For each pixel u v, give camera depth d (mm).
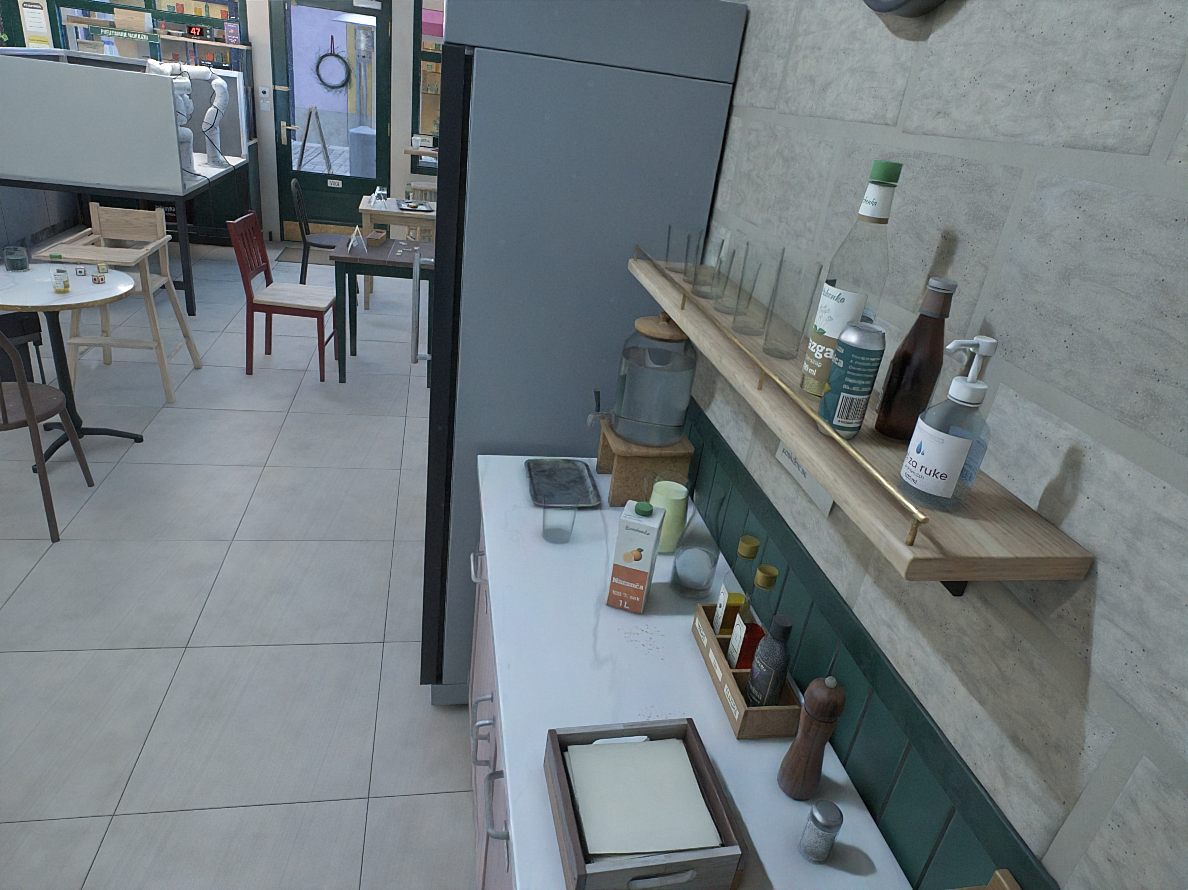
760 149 1515
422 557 2968
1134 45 704
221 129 6185
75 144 4524
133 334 4670
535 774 1040
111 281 3189
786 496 1353
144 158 4619
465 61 1530
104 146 4554
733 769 1090
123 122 4517
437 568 2042
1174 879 639
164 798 1910
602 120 1615
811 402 1005
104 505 3013
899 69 1062
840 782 1094
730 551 1587
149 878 1728
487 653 1698
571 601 1393
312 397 4174
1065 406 769
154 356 4406
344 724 2190
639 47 1565
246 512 3094
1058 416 777
